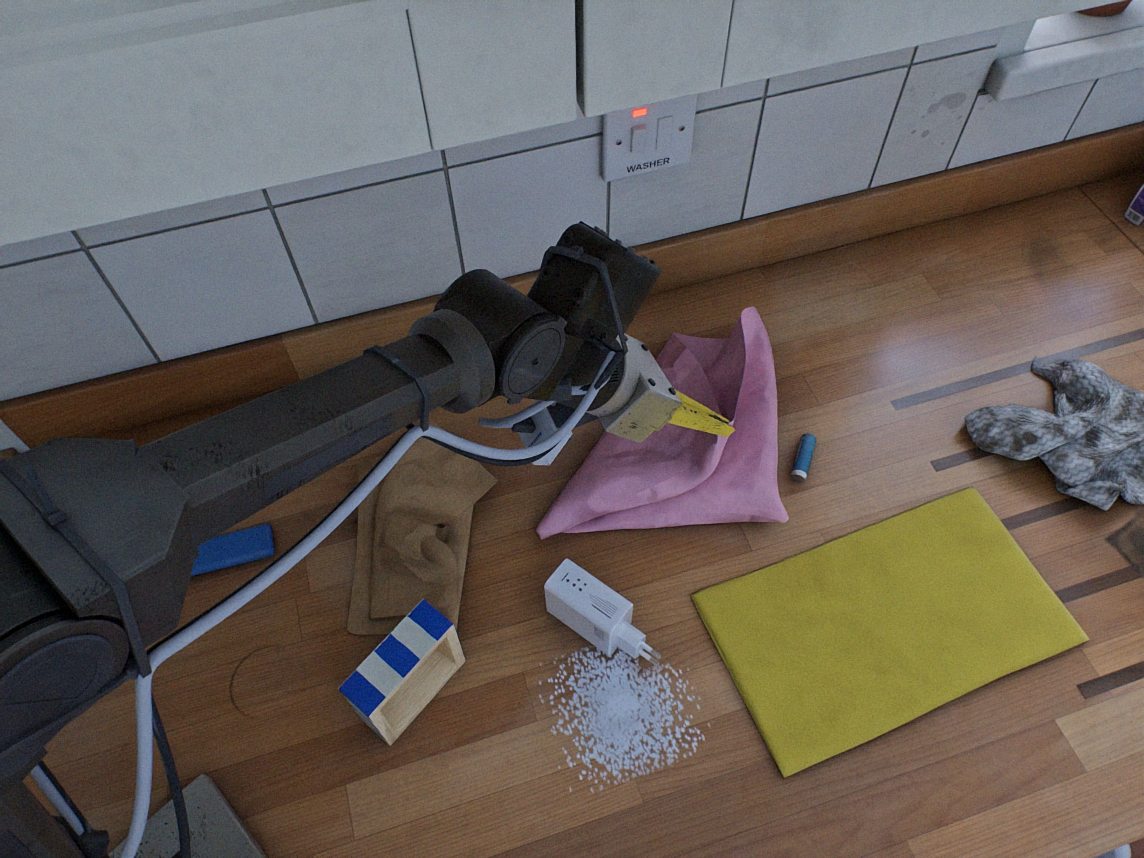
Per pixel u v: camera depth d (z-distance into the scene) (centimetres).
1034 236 99.0
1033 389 86.9
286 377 87.6
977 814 65.0
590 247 50.4
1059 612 73.2
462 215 79.1
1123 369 88.1
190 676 72.2
